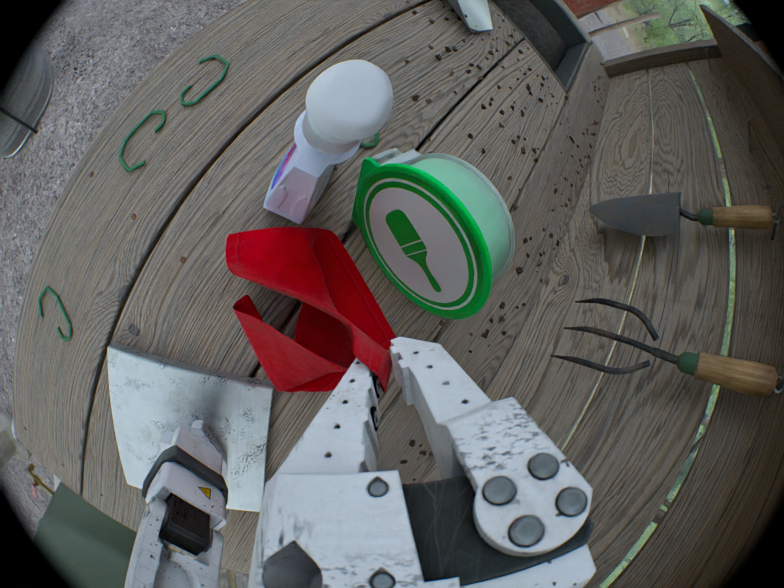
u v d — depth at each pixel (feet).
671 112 1.018
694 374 0.487
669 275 0.790
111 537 0.815
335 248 0.880
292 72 0.733
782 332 0.250
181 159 0.633
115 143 0.501
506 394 1.147
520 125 1.192
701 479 0.331
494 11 1.068
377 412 0.304
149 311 0.644
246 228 0.761
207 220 0.704
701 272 0.659
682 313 0.681
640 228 0.895
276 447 0.862
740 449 0.258
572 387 0.927
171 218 0.679
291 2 0.654
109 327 0.574
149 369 0.607
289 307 0.846
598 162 1.445
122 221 0.568
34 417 0.333
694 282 0.676
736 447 0.276
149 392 0.607
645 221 0.867
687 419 0.491
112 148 0.499
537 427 0.169
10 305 1.260
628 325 0.865
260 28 0.638
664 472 0.459
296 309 0.888
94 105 1.760
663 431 0.545
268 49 0.676
